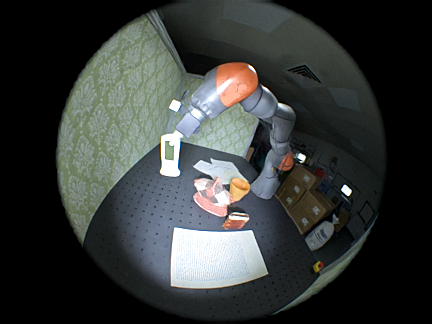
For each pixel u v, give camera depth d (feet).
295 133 19.747
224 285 0.564
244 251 1.162
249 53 3.313
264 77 5.479
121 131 1.307
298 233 1.584
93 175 0.657
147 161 2.471
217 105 0.797
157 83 1.932
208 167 3.394
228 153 5.472
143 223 1.046
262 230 1.640
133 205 1.209
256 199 2.577
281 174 13.671
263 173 2.778
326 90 2.672
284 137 1.811
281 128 1.679
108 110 0.768
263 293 0.370
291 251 1.125
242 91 0.762
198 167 3.190
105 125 0.813
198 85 3.887
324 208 3.188
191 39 2.620
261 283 0.573
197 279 0.594
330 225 2.494
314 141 14.475
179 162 3.072
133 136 1.811
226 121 4.834
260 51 2.837
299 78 3.482
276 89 6.550
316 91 3.489
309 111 6.829
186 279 0.550
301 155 16.902
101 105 0.569
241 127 5.068
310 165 14.754
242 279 0.673
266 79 5.668
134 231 0.843
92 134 0.562
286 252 1.120
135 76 1.003
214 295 0.383
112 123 0.977
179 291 0.334
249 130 5.194
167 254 0.803
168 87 2.724
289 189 6.174
